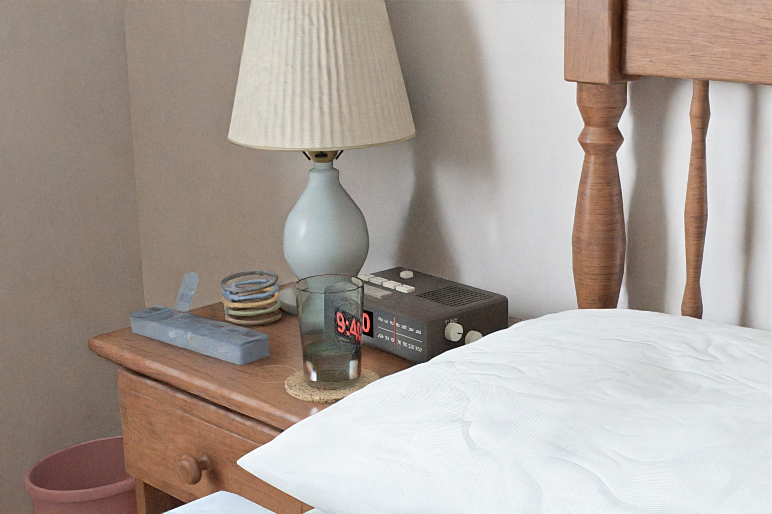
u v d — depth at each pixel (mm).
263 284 1477
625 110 1350
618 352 998
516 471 844
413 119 1582
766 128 1234
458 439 887
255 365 1349
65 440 2053
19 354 1964
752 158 1252
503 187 1497
